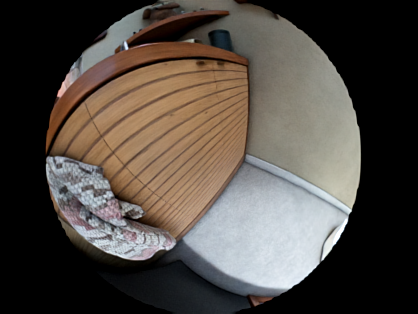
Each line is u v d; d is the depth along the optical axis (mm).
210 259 343
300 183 477
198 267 306
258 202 544
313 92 165
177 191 287
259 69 305
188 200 357
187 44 109
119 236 83
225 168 535
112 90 77
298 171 469
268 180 635
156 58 94
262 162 680
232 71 267
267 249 297
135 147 148
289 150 463
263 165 690
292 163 486
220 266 296
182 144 235
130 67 75
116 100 91
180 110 193
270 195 549
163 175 222
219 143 376
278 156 554
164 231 233
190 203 379
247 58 296
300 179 466
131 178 157
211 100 251
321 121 202
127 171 147
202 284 165
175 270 212
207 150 329
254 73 340
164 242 171
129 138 134
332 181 208
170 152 216
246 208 540
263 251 298
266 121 483
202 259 348
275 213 448
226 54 193
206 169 375
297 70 163
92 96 53
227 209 567
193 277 208
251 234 408
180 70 146
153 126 162
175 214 324
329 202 222
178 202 311
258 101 440
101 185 82
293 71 184
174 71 139
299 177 474
